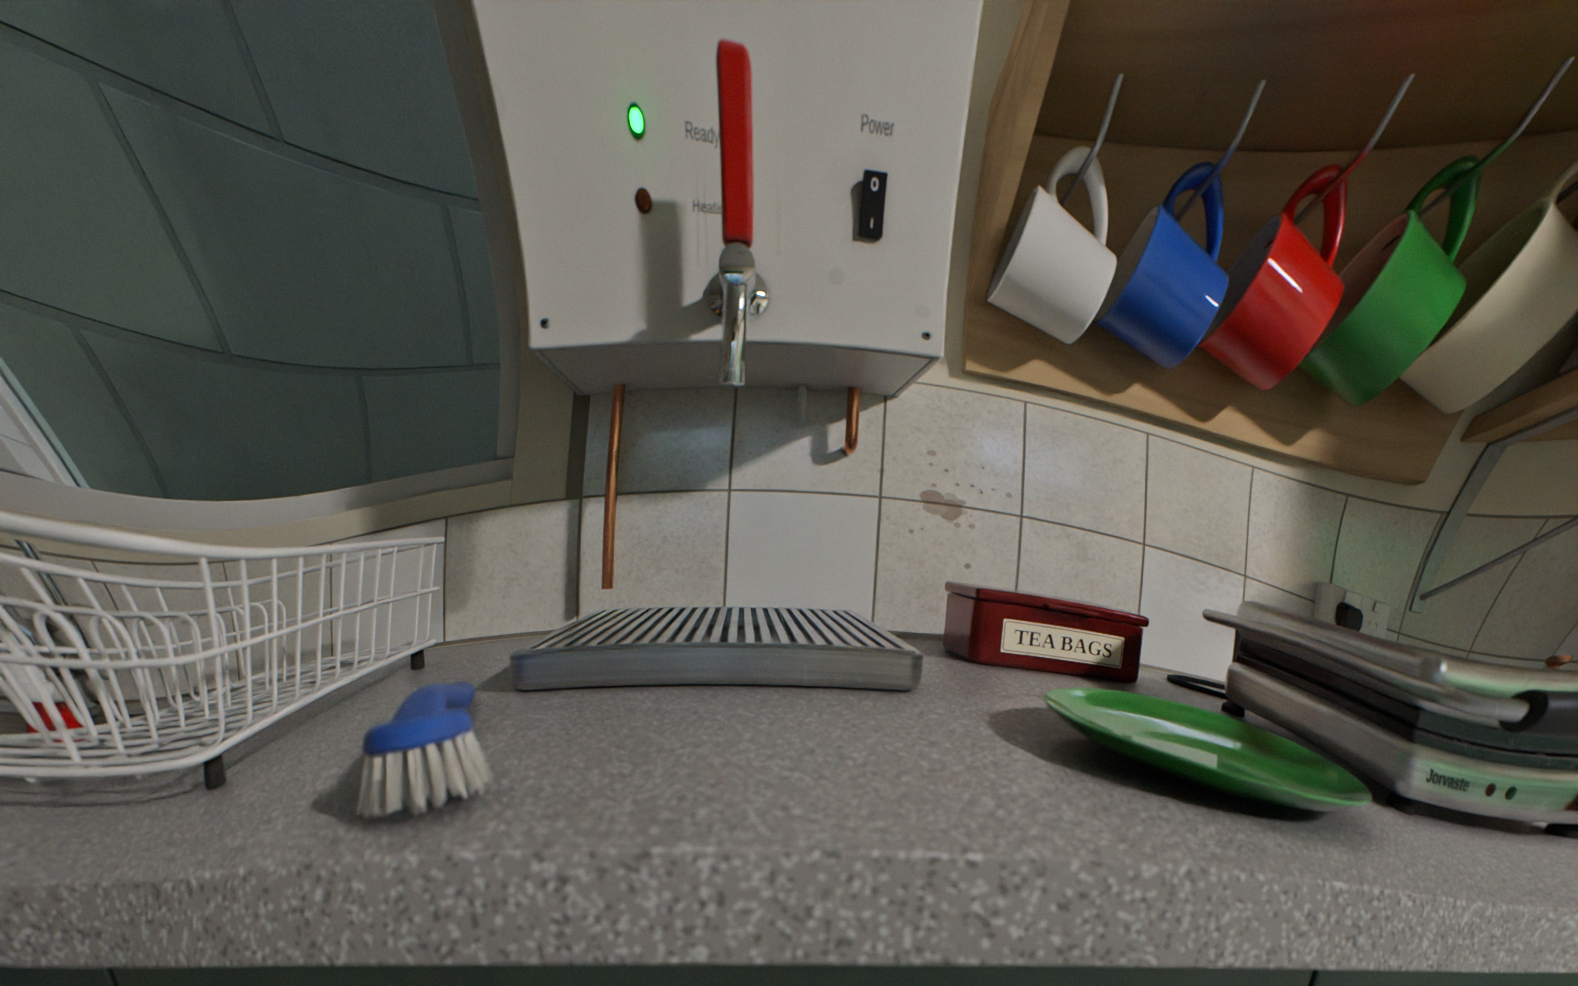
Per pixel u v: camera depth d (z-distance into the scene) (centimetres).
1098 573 74.1
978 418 64.0
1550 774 38.2
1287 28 44.9
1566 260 51.9
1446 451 65.1
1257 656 52.7
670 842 23.7
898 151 38.3
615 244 39.5
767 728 37.0
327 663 57.4
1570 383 57.6
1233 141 45.8
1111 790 32.0
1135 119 48.8
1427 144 53.0
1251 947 26.8
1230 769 36.8
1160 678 74.3
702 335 43.6
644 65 36.1
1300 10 44.2
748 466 66.4
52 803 30.2
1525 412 60.0
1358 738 41.3
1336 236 51.0
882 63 36.7
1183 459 65.6
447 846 23.2
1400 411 61.5
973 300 54.8
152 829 26.2
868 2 35.8
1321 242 54.6
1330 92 48.6
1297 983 32.9
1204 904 25.6
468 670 55.6
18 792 31.8
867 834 25.0
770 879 24.0
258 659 69.1
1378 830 34.2
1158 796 32.1
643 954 25.0
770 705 41.9
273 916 22.9
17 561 35.7
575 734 35.4
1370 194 53.7
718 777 29.7
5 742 33.5
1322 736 45.5
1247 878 25.2
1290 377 59.3
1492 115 52.0
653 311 42.1
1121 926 25.8
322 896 22.8
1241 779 29.7
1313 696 46.1
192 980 28.0
